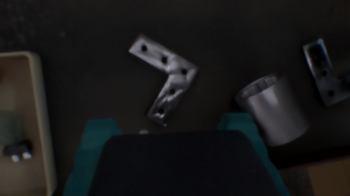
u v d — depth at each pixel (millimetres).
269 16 261
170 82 252
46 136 237
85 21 247
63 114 251
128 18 250
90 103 252
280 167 255
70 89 250
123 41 251
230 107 264
